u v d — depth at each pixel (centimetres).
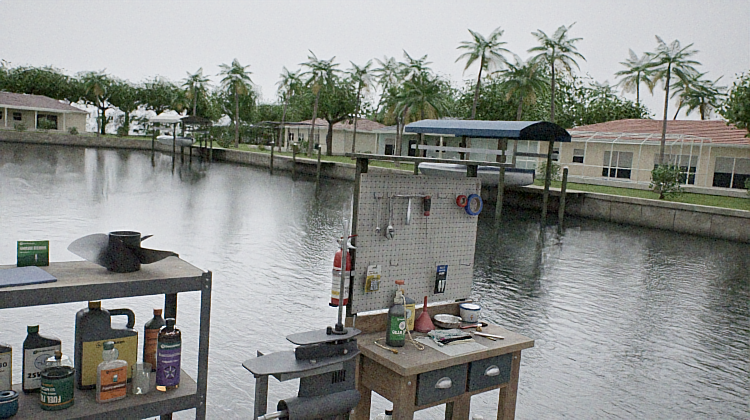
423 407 265.4
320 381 243.4
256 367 225.5
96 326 200.0
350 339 251.3
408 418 260.3
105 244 199.0
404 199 292.6
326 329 250.6
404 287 300.3
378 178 281.2
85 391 200.1
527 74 3981.3
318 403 240.9
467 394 282.3
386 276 292.1
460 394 276.5
